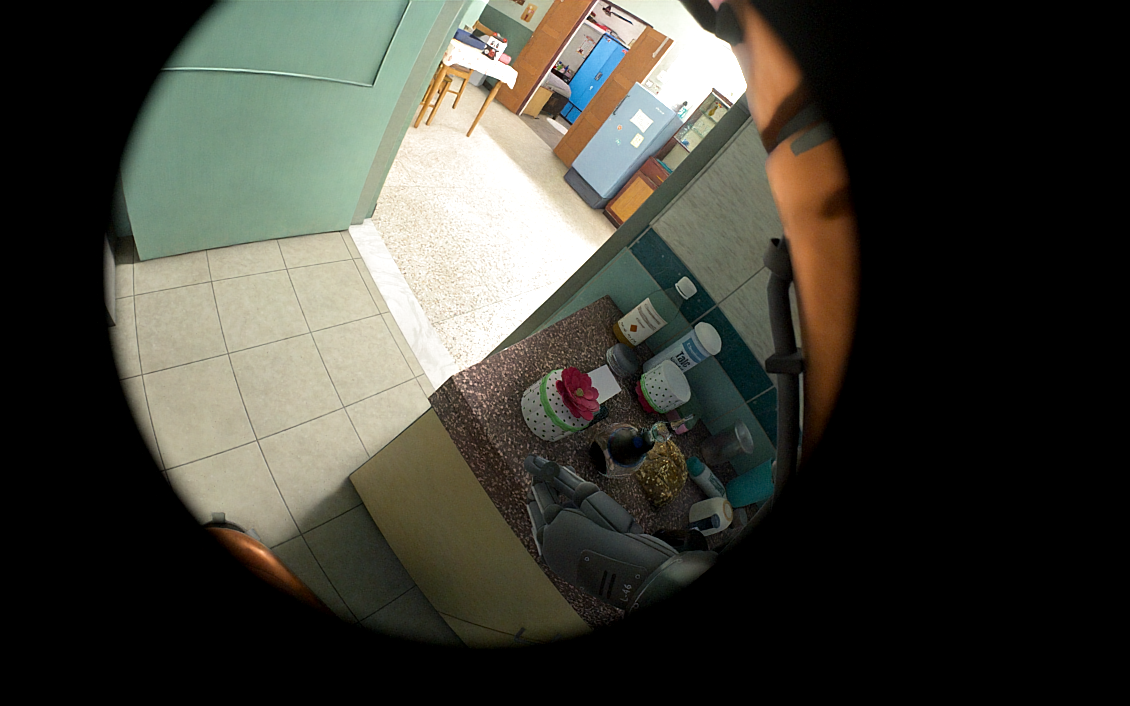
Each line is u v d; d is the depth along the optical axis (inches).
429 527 20.75
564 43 156.07
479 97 171.38
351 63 35.06
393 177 79.13
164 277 35.18
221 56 24.43
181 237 36.64
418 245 67.84
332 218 54.87
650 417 19.90
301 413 36.17
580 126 156.68
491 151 123.83
